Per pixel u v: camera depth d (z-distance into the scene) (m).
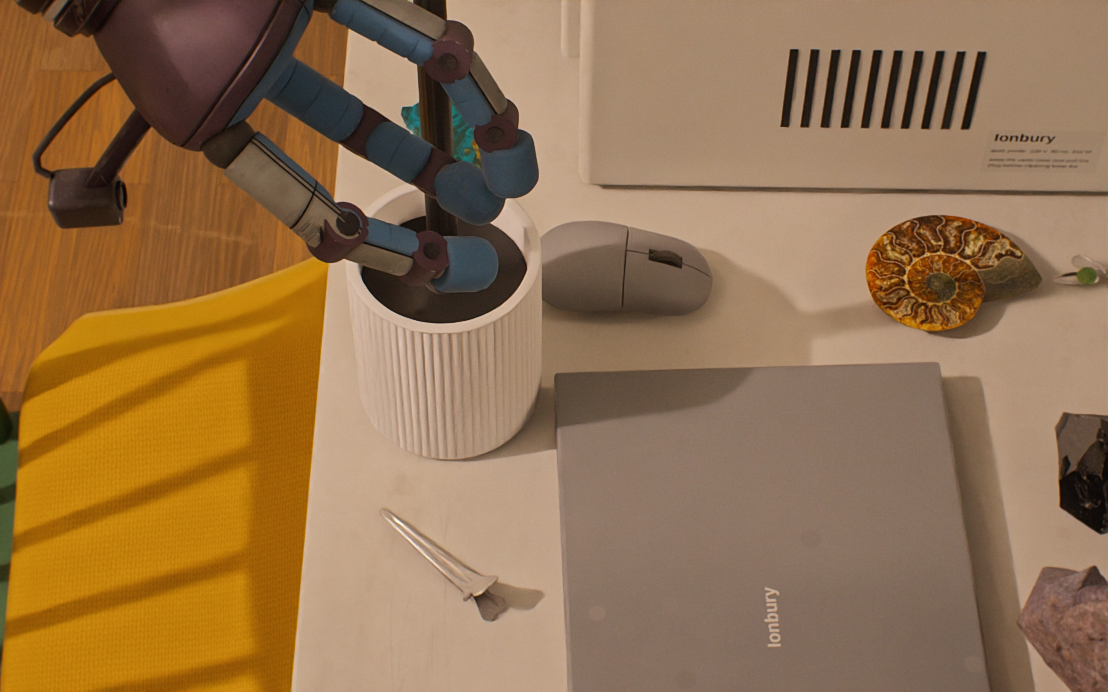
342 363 1.457
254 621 1.625
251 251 2.427
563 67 1.597
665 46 1.421
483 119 0.897
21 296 2.391
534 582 1.372
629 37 1.415
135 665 1.617
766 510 1.375
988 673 1.319
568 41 1.562
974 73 1.438
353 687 1.333
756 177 1.519
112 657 1.621
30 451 1.713
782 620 1.335
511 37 1.611
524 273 1.364
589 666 1.317
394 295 1.354
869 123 1.475
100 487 1.696
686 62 1.432
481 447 1.411
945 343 1.472
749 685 1.312
